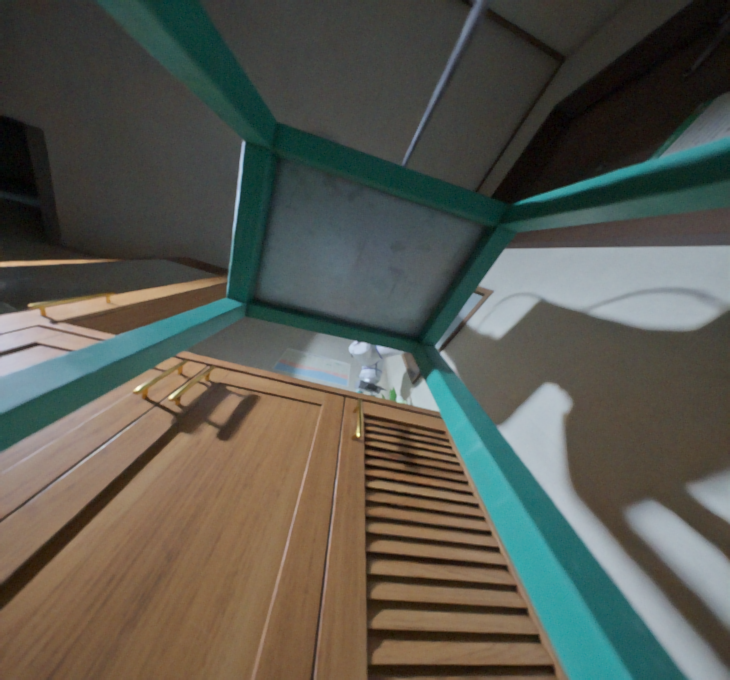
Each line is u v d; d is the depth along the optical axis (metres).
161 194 1.594
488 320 0.847
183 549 0.282
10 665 0.189
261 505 0.351
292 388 0.619
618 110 0.877
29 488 0.282
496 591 0.349
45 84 1.303
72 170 1.516
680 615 0.273
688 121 0.623
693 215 0.521
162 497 0.321
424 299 0.398
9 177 3.458
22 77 1.288
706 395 0.328
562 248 0.685
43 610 0.216
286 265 0.363
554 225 0.247
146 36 0.131
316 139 0.259
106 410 0.401
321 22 1.196
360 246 0.349
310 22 1.195
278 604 0.262
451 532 0.409
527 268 0.784
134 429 0.387
